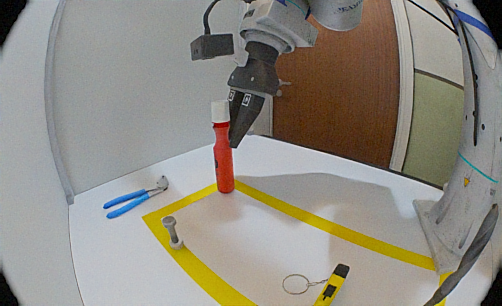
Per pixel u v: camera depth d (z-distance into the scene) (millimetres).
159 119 458
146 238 239
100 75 306
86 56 260
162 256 213
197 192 355
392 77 766
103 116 343
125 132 397
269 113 1385
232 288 177
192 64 479
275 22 222
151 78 408
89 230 229
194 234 256
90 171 343
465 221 117
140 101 405
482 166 91
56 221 164
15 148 69
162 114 460
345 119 1051
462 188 135
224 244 240
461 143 146
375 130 939
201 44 221
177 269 197
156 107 442
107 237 225
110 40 291
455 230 133
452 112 452
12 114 57
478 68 62
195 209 309
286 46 285
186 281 182
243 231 263
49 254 93
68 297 79
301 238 245
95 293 129
